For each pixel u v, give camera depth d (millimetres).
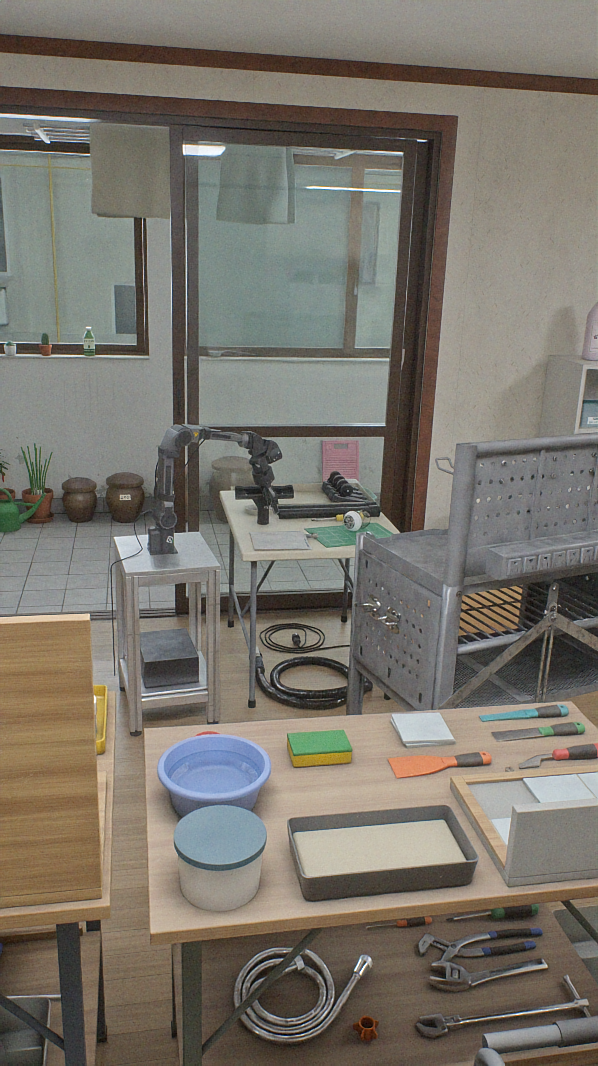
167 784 1400
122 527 5192
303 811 1466
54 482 5344
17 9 2748
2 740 1047
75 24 2915
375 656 2355
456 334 3786
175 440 2872
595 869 1328
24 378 5119
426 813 1411
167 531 2966
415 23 2749
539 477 2049
